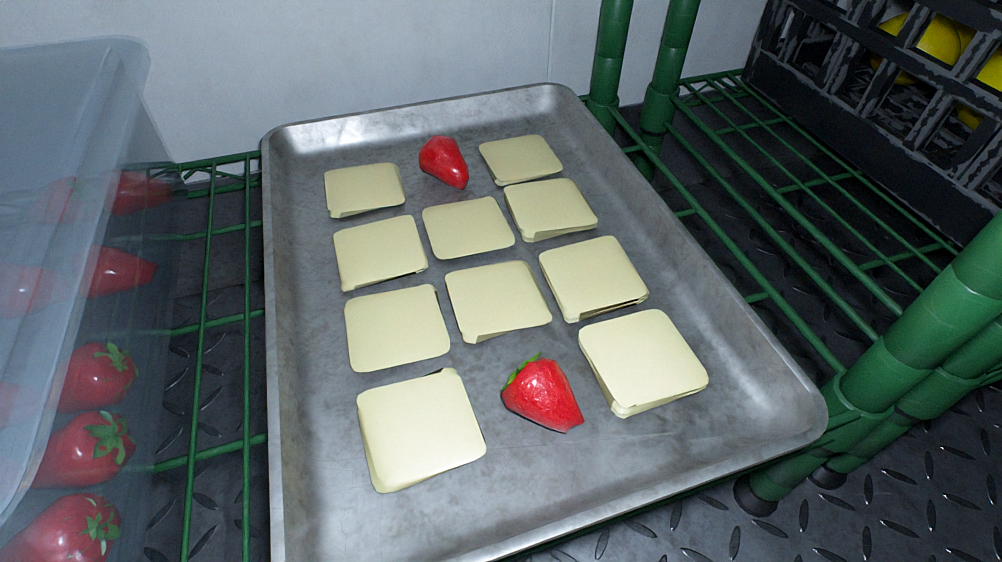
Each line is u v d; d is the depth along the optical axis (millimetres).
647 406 254
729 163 638
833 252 343
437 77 439
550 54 460
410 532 222
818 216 606
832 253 344
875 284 322
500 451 246
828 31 488
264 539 369
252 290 524
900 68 360
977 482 399
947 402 290
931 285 216
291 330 279
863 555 364
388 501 230
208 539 368
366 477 237
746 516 381
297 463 229
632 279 307
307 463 236
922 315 219
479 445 242
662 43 454
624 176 362
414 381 265
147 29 349
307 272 322
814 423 231
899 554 365
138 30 348
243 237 489
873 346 250
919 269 550
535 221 341
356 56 406
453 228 341
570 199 356
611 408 258
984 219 325
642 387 259
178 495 389
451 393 260
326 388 268
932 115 340
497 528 222
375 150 410
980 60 310
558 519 207
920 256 340
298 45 386
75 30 337
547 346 286
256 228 487
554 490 234
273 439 224
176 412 434
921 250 347
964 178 331
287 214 348
